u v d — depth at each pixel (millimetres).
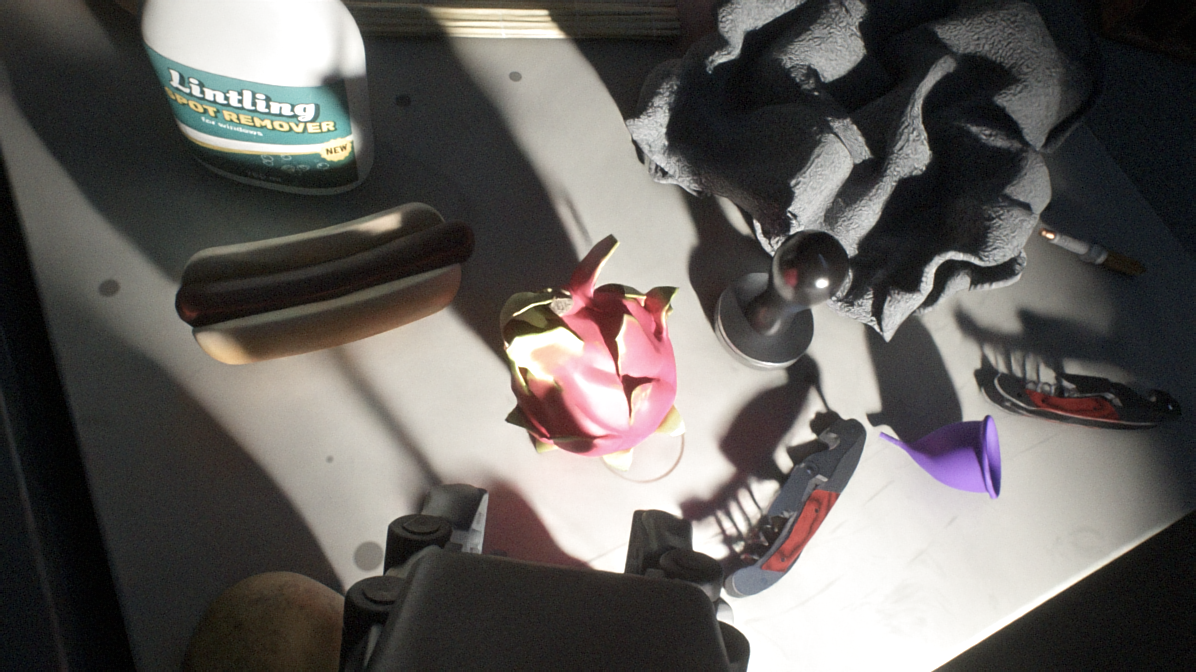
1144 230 581
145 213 468
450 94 534
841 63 525
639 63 570
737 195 486
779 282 429
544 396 375
